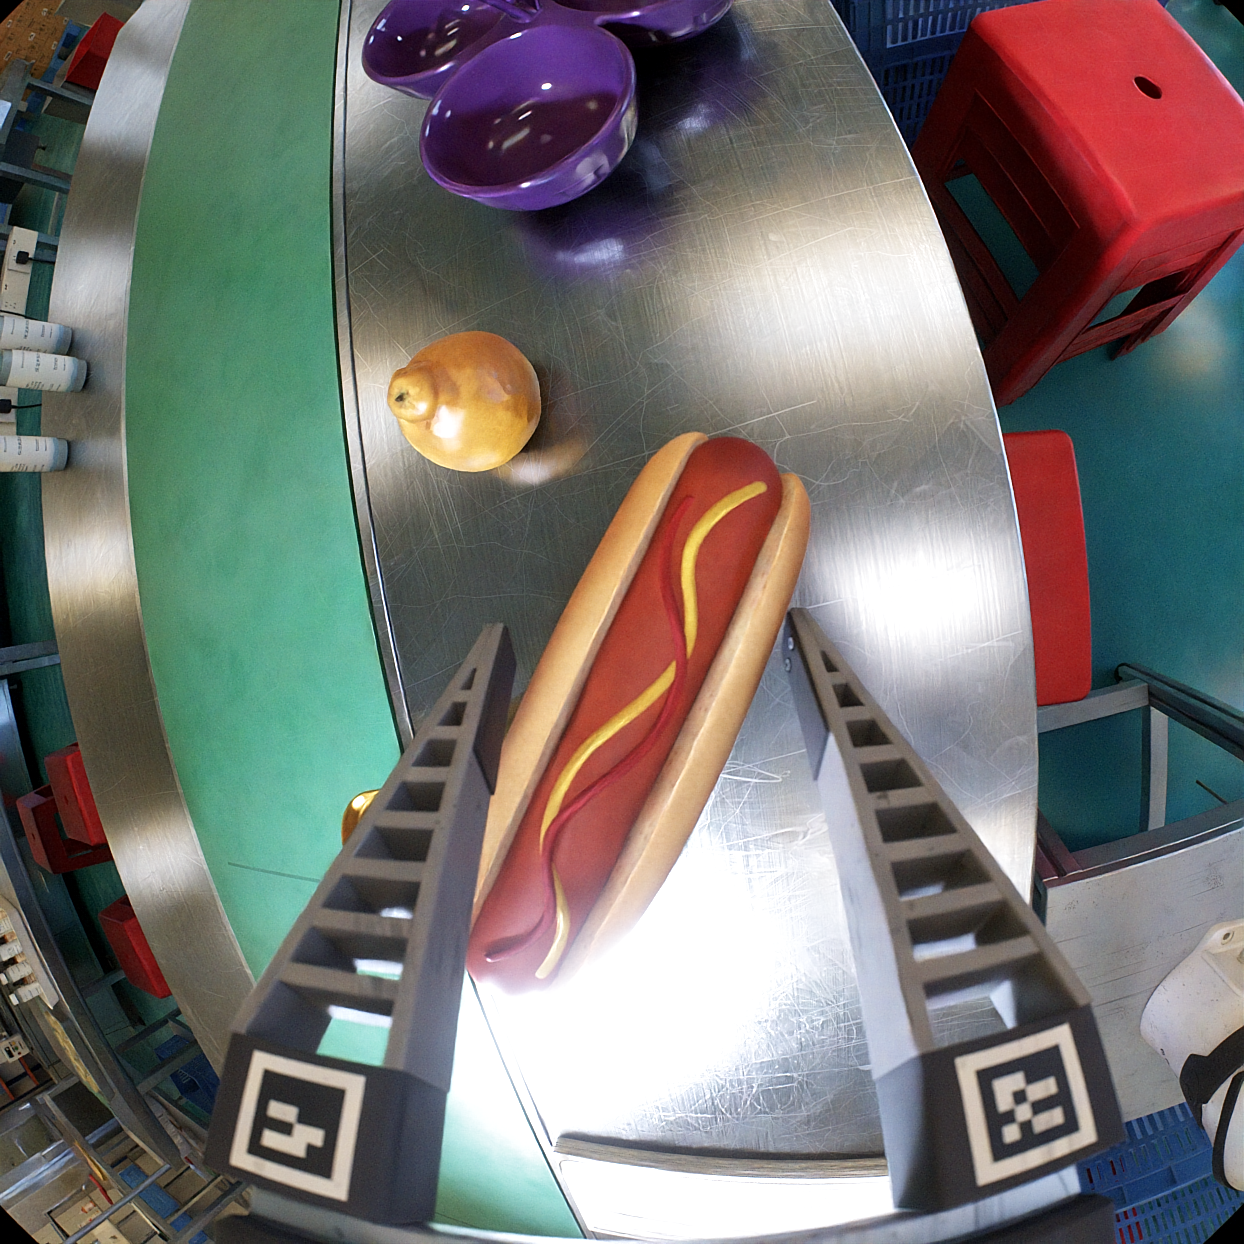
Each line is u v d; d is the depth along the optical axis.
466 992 0.372
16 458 0.427
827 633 0.274
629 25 0.213
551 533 0.311
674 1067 0.330
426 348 0.256
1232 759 0.759
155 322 0.413
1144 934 0.359
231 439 0.383
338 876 0.086
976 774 0.257
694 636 0.126
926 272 0.236
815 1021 0.296
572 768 0.127
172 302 0.402
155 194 0.411
